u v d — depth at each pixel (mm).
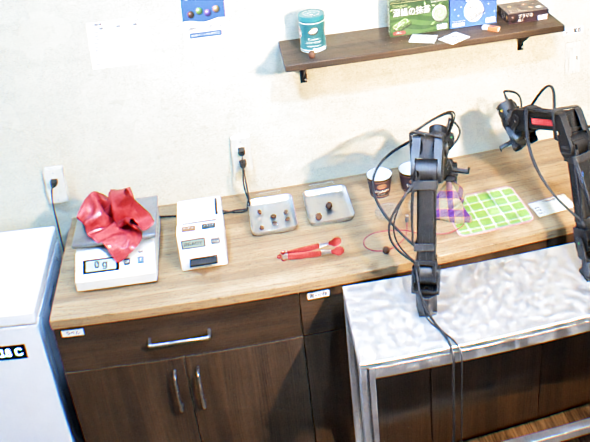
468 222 2501
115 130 2537
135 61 2497
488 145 2960
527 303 2095
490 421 2630
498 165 2854
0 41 2350
